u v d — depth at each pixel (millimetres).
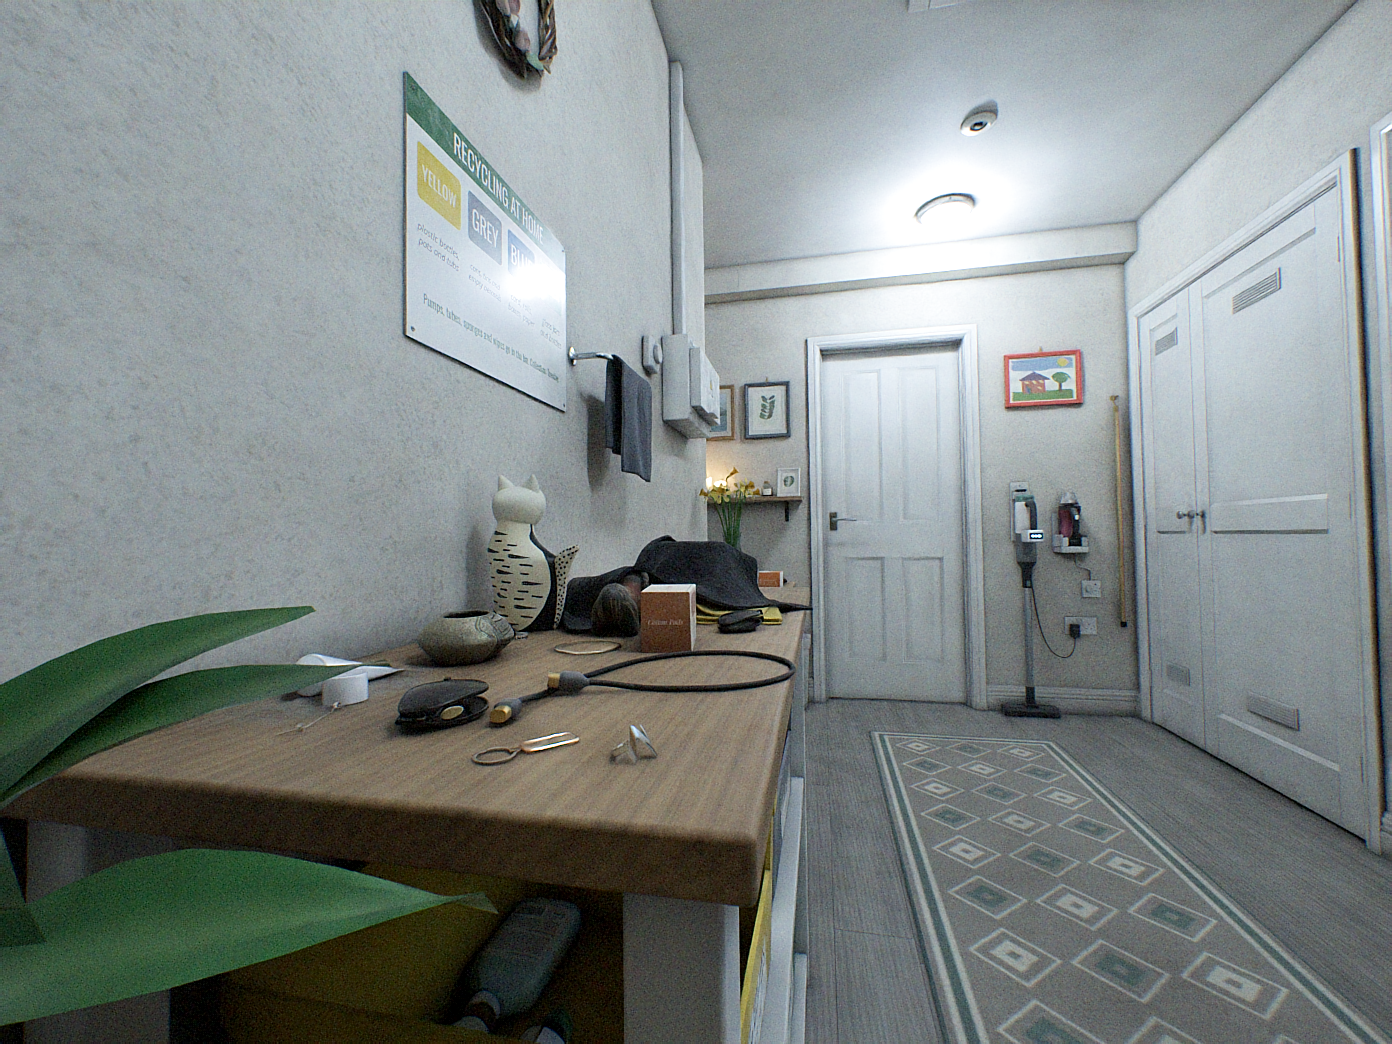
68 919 125
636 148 1532
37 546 345
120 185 390
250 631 256
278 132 506
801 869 1228
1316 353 1901
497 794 263
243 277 473
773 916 784
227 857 134
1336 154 1802
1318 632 1914
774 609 843
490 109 840
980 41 1847
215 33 454
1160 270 2733
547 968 645
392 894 127
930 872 1625
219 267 454
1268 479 2115
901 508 3339
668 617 580
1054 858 1686
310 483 531
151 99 409
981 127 2215
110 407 382
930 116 2176
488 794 263
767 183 2577
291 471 512
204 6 446
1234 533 2291
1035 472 3120
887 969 1271
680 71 1918
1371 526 1706
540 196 989
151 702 201
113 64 388
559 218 1061
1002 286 3177
